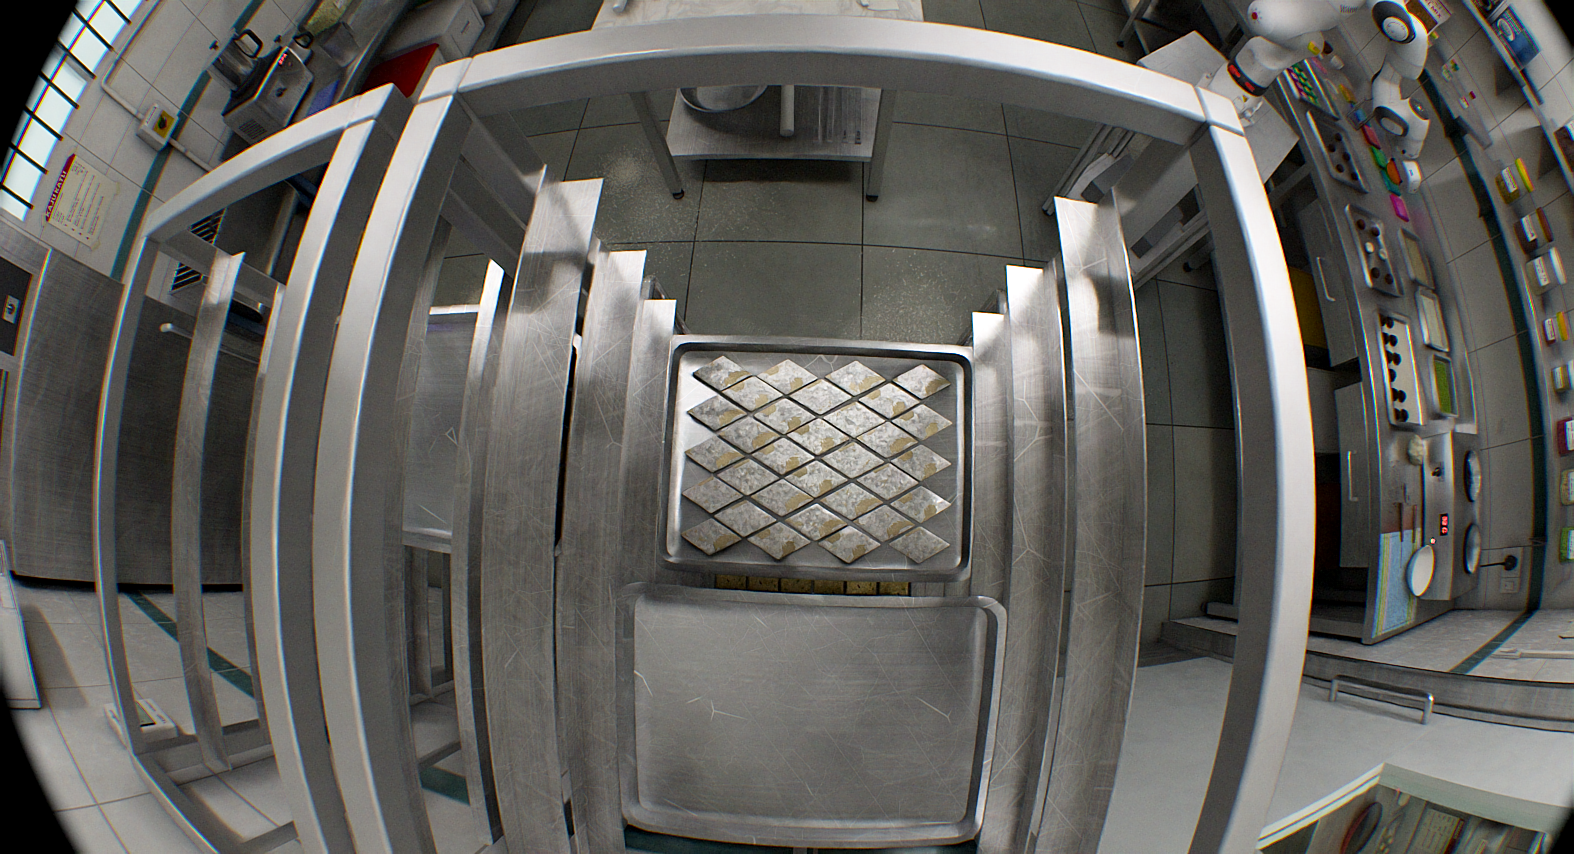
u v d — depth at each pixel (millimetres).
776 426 598
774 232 1867
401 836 147
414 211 183
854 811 443
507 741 258
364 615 162
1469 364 817
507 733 259
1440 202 831
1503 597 579
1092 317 299
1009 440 494
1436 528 784
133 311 195
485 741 349
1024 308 409
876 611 472
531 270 296
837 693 462
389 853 136
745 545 586
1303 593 152
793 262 1849
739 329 1813
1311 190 1538
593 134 1950
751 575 556
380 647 169
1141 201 263
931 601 449
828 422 603
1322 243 1052
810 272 1843
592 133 1951
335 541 157
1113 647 270
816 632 471
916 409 601
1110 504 282
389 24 1141
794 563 580
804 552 585
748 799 445
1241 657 166
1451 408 884
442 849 328
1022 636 372
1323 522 1284
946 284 1836
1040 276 414
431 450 496
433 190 193
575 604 377
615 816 349
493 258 367
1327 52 1098
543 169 292
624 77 199
